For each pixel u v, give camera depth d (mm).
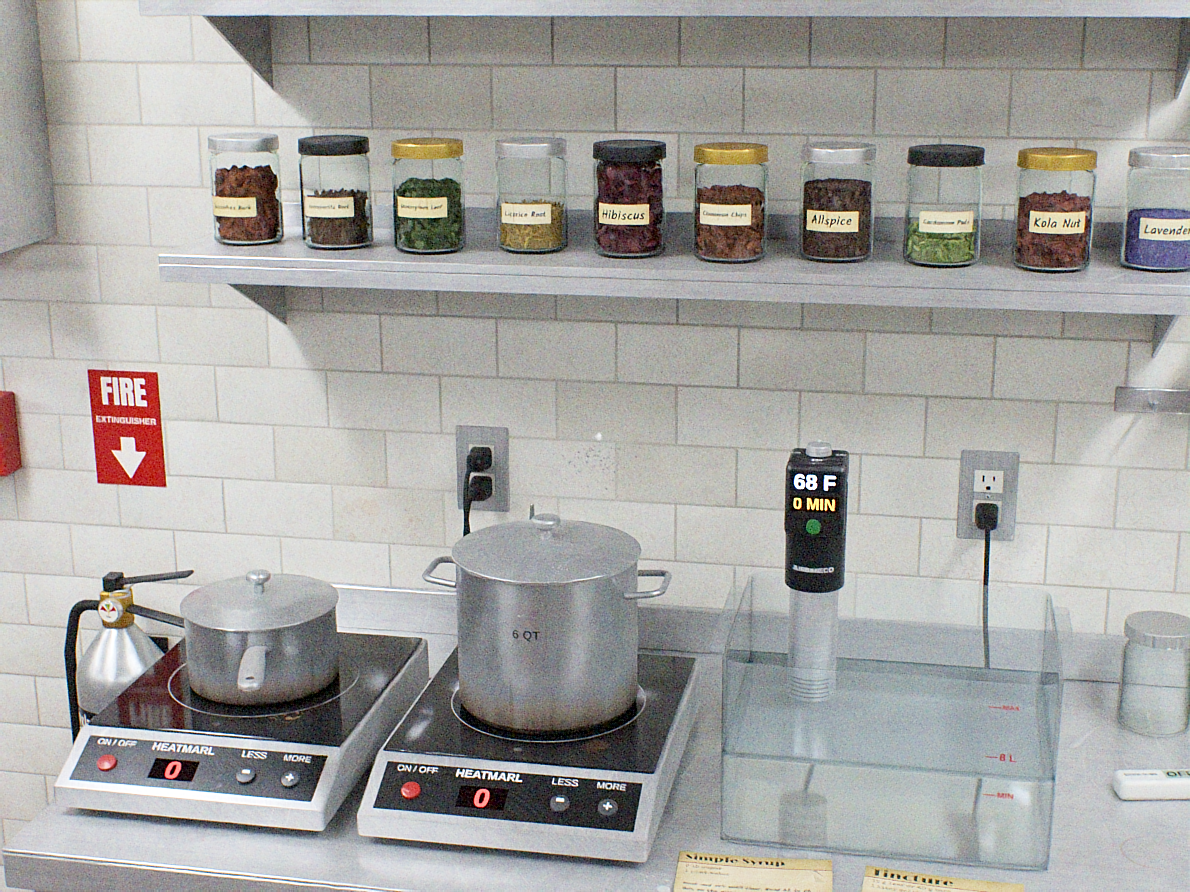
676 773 1910
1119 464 2078
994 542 2135
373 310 2212
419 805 1751
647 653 2237
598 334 2161
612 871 1708
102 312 2288
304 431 2278
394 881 1692
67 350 2313
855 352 2103
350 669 2007
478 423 2226
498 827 1723
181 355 2282
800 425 2143
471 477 2242
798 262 1923
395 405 2242
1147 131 1968
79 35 2188
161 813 1797
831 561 1864
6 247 2145
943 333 2077
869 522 2159
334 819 1813
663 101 2065
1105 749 1962
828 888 1670
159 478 2337
